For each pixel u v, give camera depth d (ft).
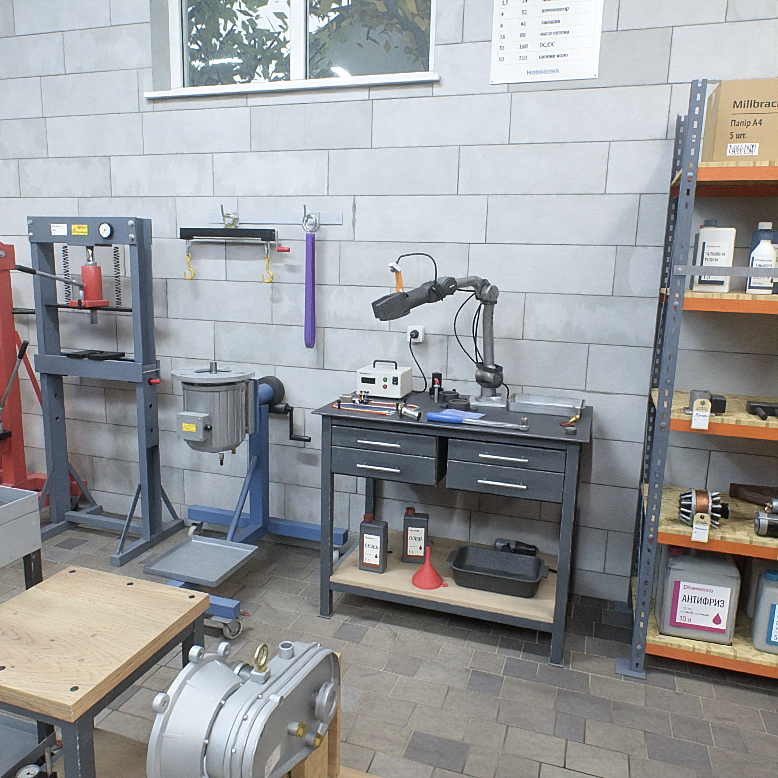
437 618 8.780
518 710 7.003
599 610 9.098
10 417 11.418
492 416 8.200
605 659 7.963
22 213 11.566
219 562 8.989
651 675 7.675
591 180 8.542
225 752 3.922
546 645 8.234
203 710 4.036
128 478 11.811
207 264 10.557
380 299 7.944
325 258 9.898
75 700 3.934
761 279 6.771
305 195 9.829
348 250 9.759
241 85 10.341
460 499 9.858
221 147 10.135
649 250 8.460
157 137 10.458
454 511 9.924
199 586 9.475
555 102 8.520
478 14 8.638
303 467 10.625
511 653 8.033
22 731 5.884
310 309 9.788
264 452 10.160
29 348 12.031
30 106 11.132
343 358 10.076
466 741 6.528
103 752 5.545
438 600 8.171
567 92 8.455
